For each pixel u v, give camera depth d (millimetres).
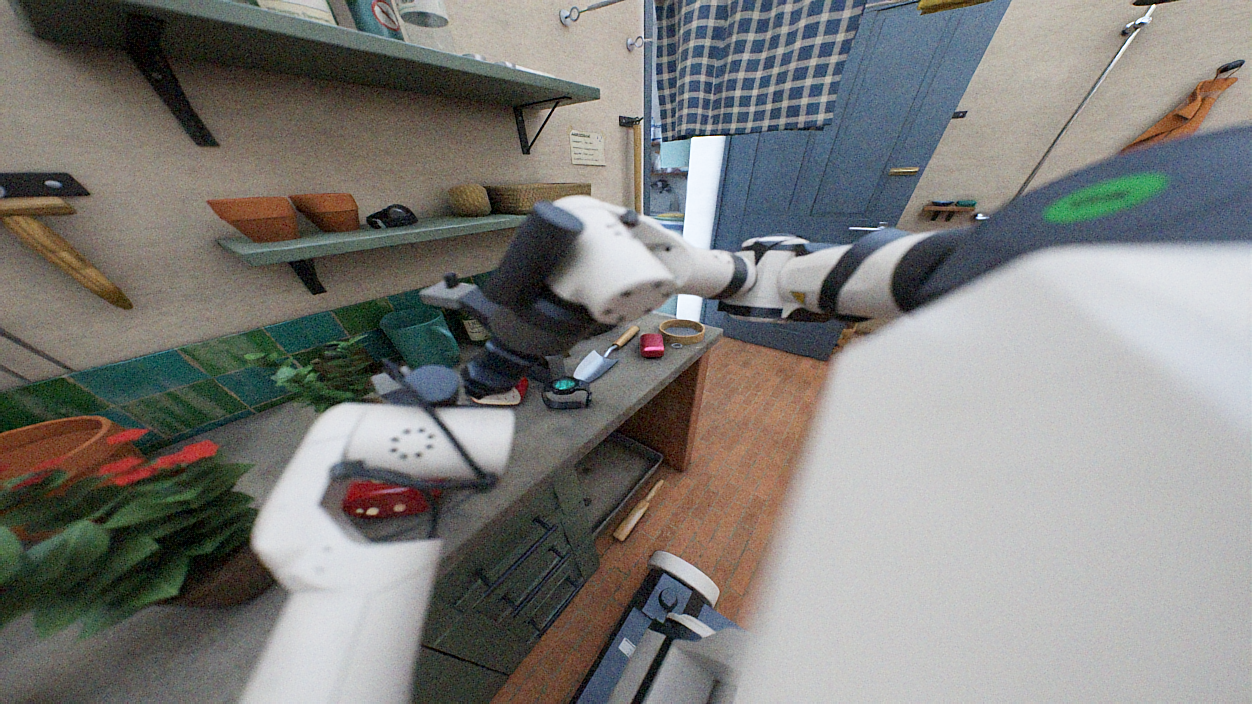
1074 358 54
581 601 939
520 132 800
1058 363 55
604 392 651
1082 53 1306
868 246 261
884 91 1290
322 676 140
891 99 1291
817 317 367
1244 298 53
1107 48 1272
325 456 193
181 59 425
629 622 766
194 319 519
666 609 769
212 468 296
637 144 1072
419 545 186
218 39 369
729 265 337
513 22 700
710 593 836
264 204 438
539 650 844
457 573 448
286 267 577
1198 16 1147
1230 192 106
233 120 474
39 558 237
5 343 409
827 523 54
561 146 908
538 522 549
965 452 50
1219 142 121
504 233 878
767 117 650
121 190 428
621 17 894
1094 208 136
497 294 231
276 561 160
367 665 148
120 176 424
